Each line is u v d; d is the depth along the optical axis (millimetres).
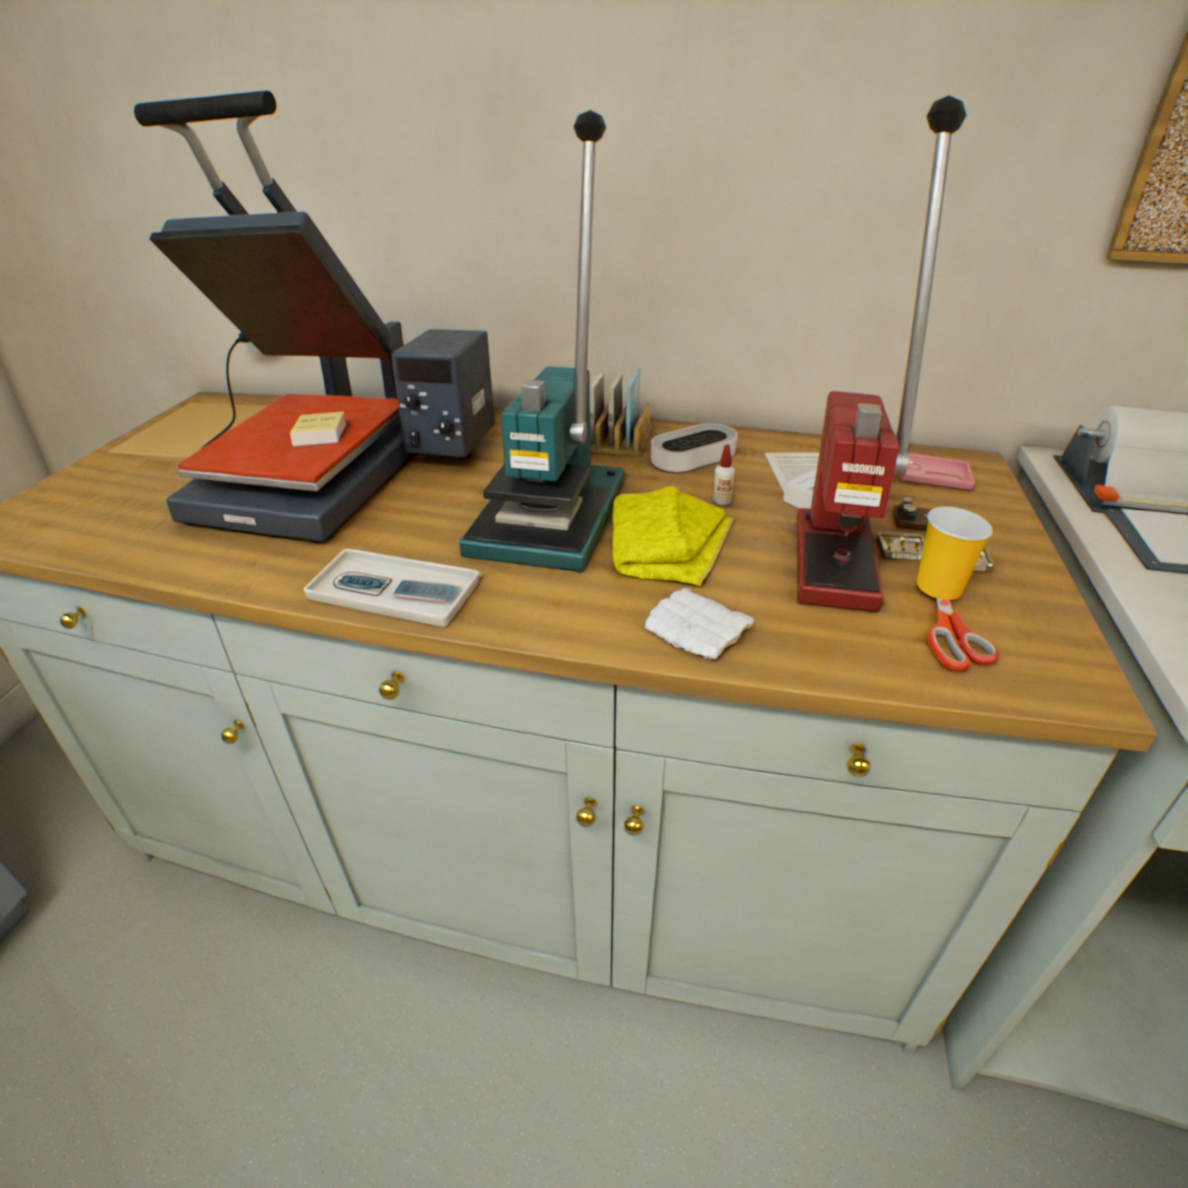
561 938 1166
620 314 1264
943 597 840
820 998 1091
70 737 1239
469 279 1294
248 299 1014
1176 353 1057
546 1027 1219
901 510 1015
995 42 915
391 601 869
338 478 1053
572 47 1049
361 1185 1008
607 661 777
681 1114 1088
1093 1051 1059
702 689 758
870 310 1153
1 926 1330
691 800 892
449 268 1292
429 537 1002
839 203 1079
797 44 976
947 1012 1021
